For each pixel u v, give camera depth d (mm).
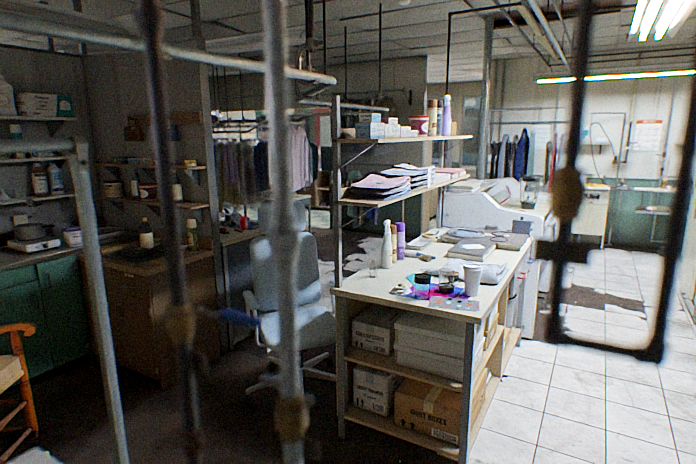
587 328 3807
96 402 2814
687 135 409
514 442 2418
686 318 3991
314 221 8545
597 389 2907
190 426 663
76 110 3528
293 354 611
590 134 6152
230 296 3385
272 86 530
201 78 2937
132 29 4694
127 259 2948
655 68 5129
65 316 3075
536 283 3461
